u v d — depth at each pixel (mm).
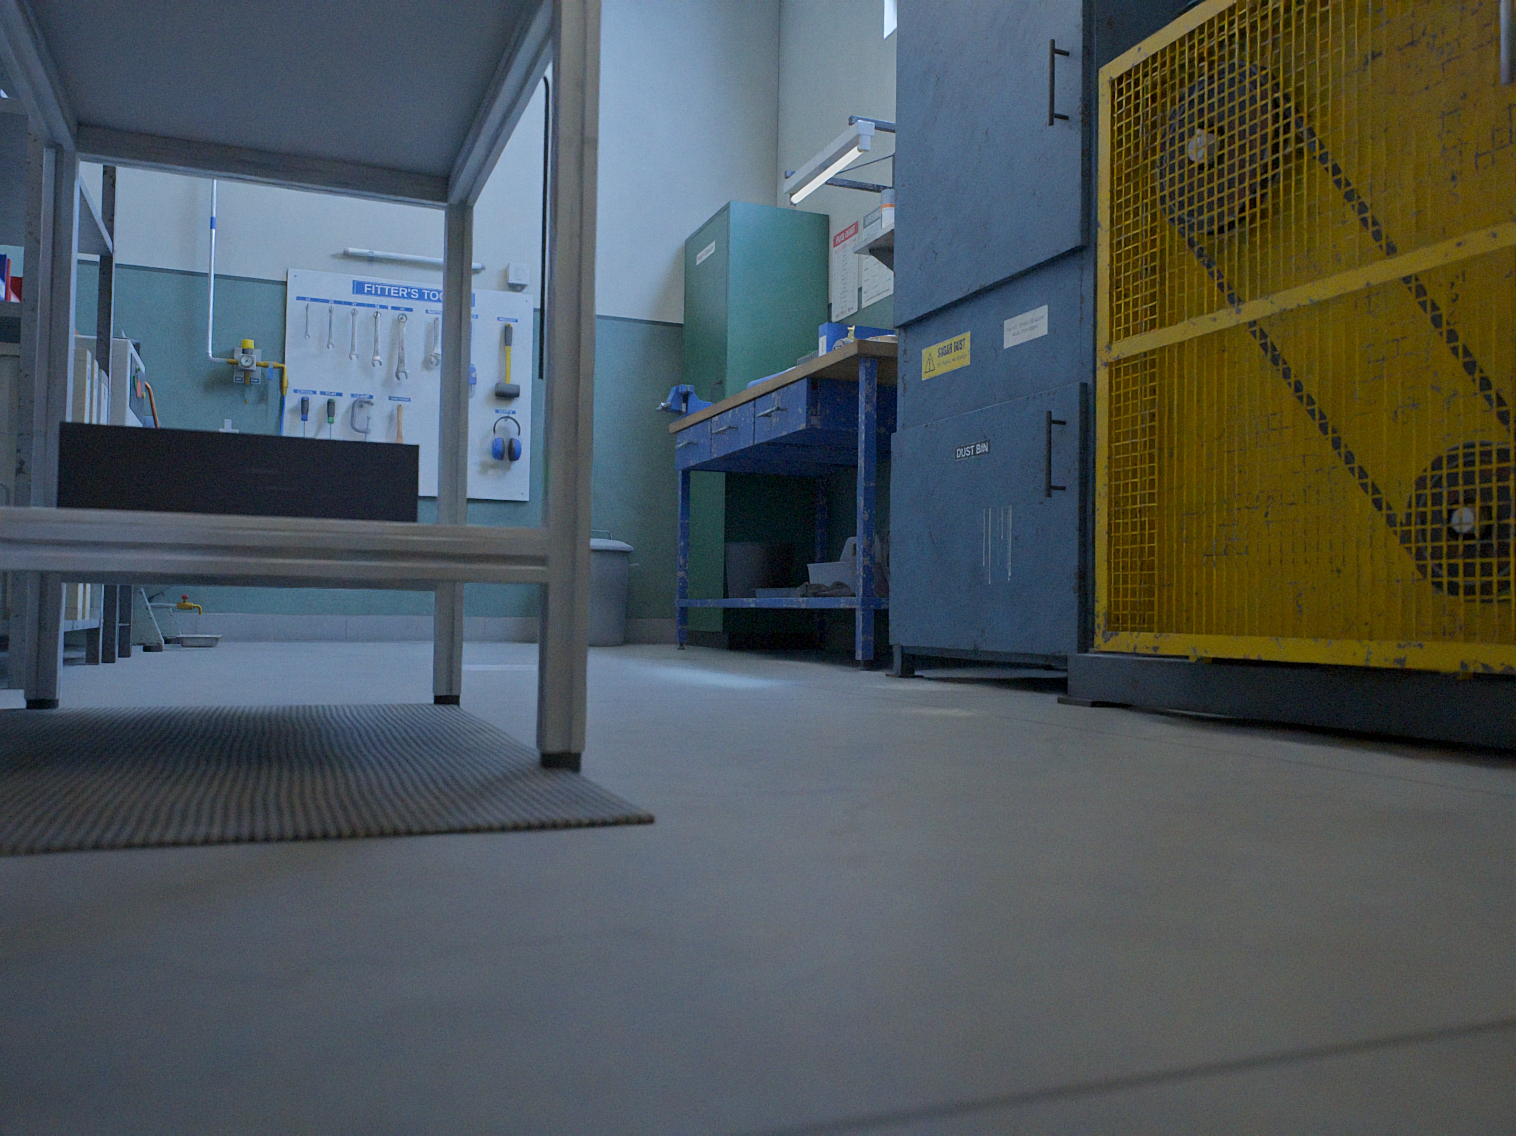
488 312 5294
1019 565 2530
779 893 686
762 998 500
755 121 5799
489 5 1365
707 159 5705
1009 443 2577
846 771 1219
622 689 2407
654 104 5616
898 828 900
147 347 4818
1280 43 1607
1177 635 1755
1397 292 1428
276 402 4988
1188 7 2303
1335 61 1663
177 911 624
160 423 4411
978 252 2714
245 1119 374
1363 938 610
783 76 5791
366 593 5098
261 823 846
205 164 1786
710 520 5187
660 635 5560
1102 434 1928
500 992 502
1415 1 1547
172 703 1899
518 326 5340
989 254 2671
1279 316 1744
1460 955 582
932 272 2904
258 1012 472
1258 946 592
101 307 3052
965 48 2791
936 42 2917
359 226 5125
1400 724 1563
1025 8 2567
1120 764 1315
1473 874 770
